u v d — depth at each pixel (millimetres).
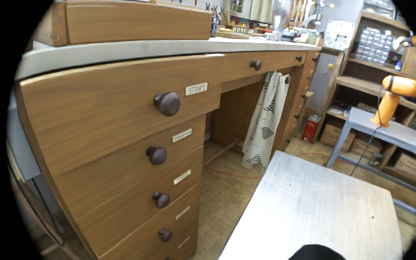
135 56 265
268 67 676
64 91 181
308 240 396
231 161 1522
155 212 463
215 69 373
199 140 498
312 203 490
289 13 693
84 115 209
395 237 403
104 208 329
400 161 1498
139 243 456
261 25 1480
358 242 395
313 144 1910
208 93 385
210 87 383
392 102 1036
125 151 324
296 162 643
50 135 184
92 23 201
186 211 592
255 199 484
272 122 884
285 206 474
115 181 329
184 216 597
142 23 252
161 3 787
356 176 1524
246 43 486
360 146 1790
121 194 352
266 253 364
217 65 373
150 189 415
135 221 414
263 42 559
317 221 441
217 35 511
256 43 526
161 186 443
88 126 217
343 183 572
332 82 1745
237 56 490
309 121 1837
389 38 1440
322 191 533
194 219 668
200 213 1078
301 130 2157
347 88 2022
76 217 290
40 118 170
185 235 660
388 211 480
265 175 568
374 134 1042
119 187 341
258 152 977
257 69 554
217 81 394
